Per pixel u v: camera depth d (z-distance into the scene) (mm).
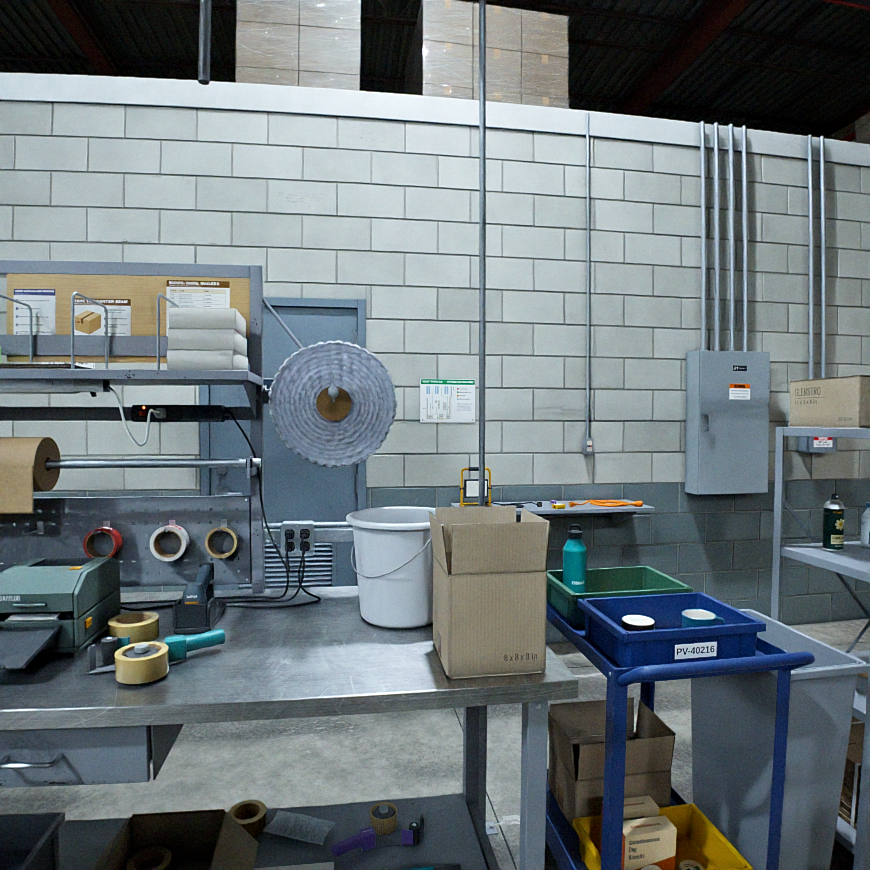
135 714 1061
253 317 1757
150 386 3337
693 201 3805
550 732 1893
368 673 1220
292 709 1104
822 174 3885
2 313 3211
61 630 1273
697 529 3870
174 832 1565
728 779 1783
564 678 1195
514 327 3646
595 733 1947
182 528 1736
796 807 1568
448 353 3591
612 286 3734
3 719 1026
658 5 6621
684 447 3839
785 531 3970
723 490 3715
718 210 3763
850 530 4051
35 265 1665
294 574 3495
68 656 1277
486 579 1199
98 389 1499
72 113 3230
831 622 4038
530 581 1213
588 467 3743
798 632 1814
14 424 3232
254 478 1770
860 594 4080
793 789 1562
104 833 1666
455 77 4121
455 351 3594
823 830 1589
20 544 1678
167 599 1708
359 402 1506
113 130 3266
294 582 3503
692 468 3757
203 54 1698
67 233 3246
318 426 1495
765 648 1445
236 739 2571
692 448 3757
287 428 1485
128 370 1474
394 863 1580
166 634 1426
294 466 3476
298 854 1609
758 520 3937
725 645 1389
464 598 1193
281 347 3446
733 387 3706
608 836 1306
